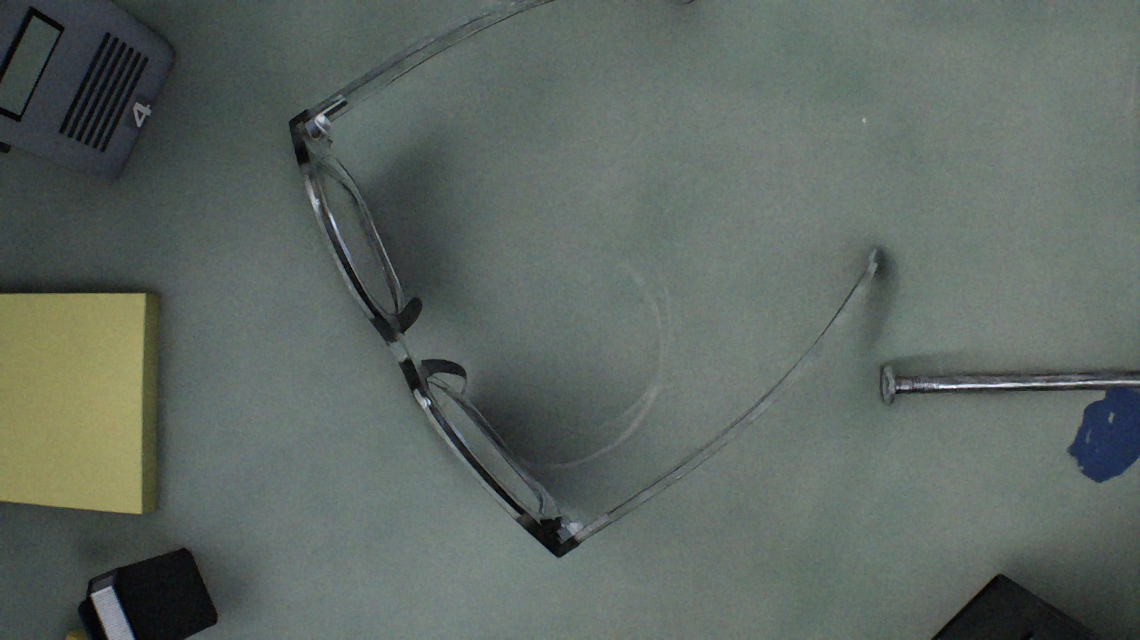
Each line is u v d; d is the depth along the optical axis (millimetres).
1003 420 291
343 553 300
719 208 305
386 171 314
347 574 300
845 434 294
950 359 294
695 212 305
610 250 306
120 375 302
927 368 295
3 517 310
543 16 316
